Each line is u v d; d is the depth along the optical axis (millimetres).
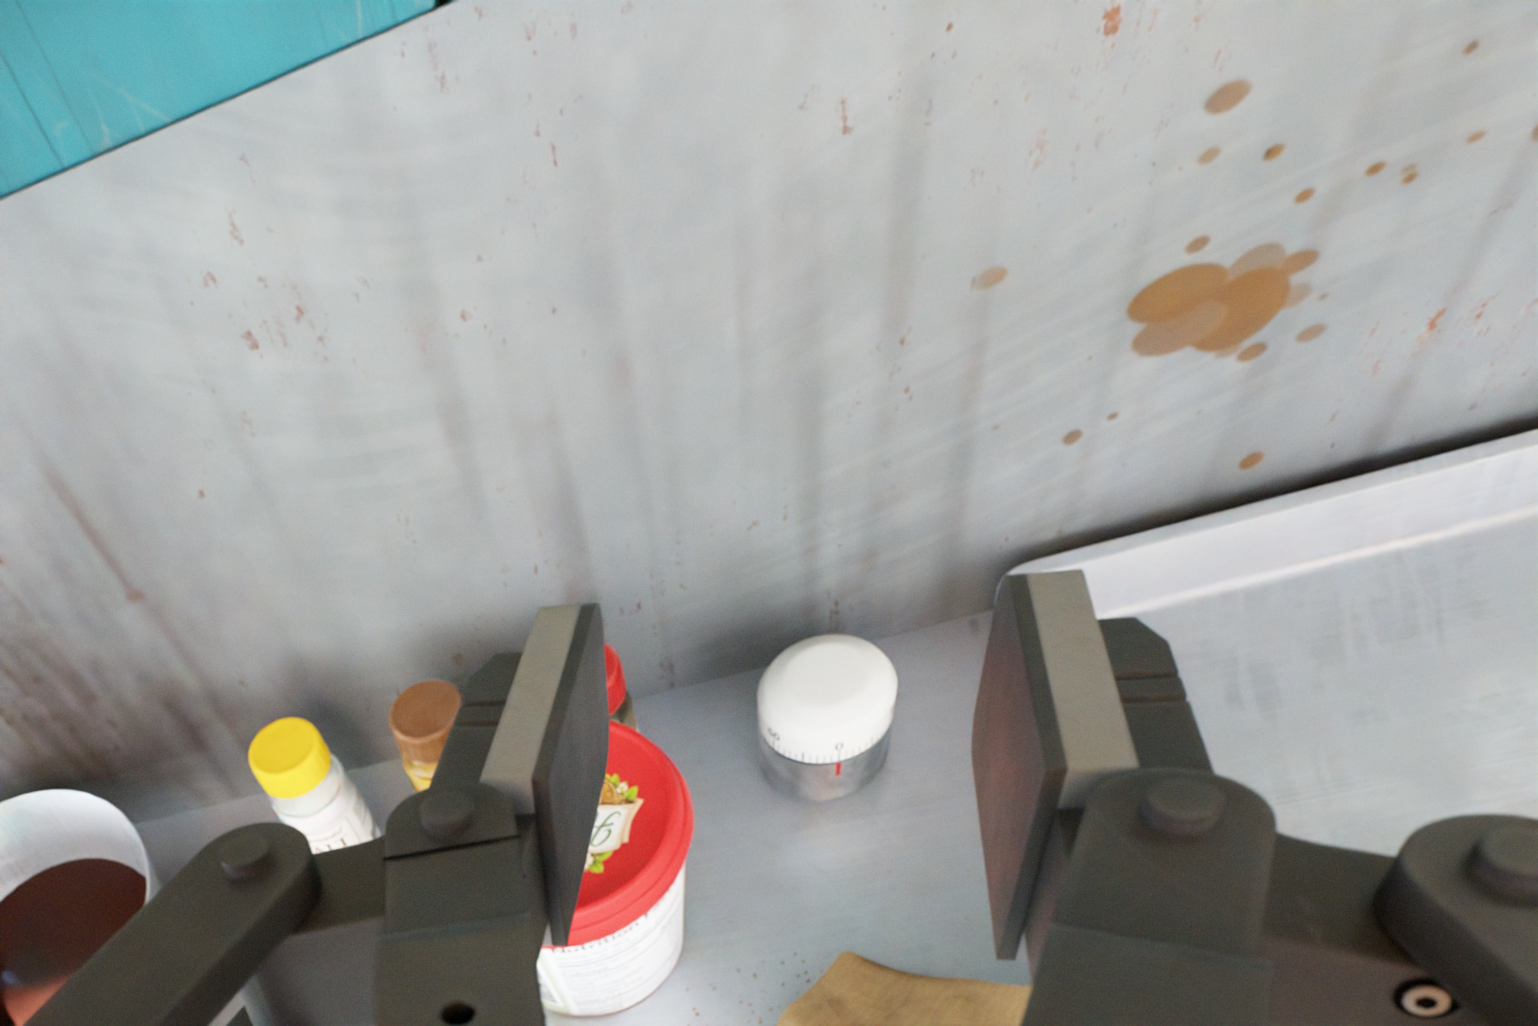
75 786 684
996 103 379
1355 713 503
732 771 597
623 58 363
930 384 470
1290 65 372
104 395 458
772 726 540
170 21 352
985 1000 479
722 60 364
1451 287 442
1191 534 518
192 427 473
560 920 119
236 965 99
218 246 409
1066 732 95
